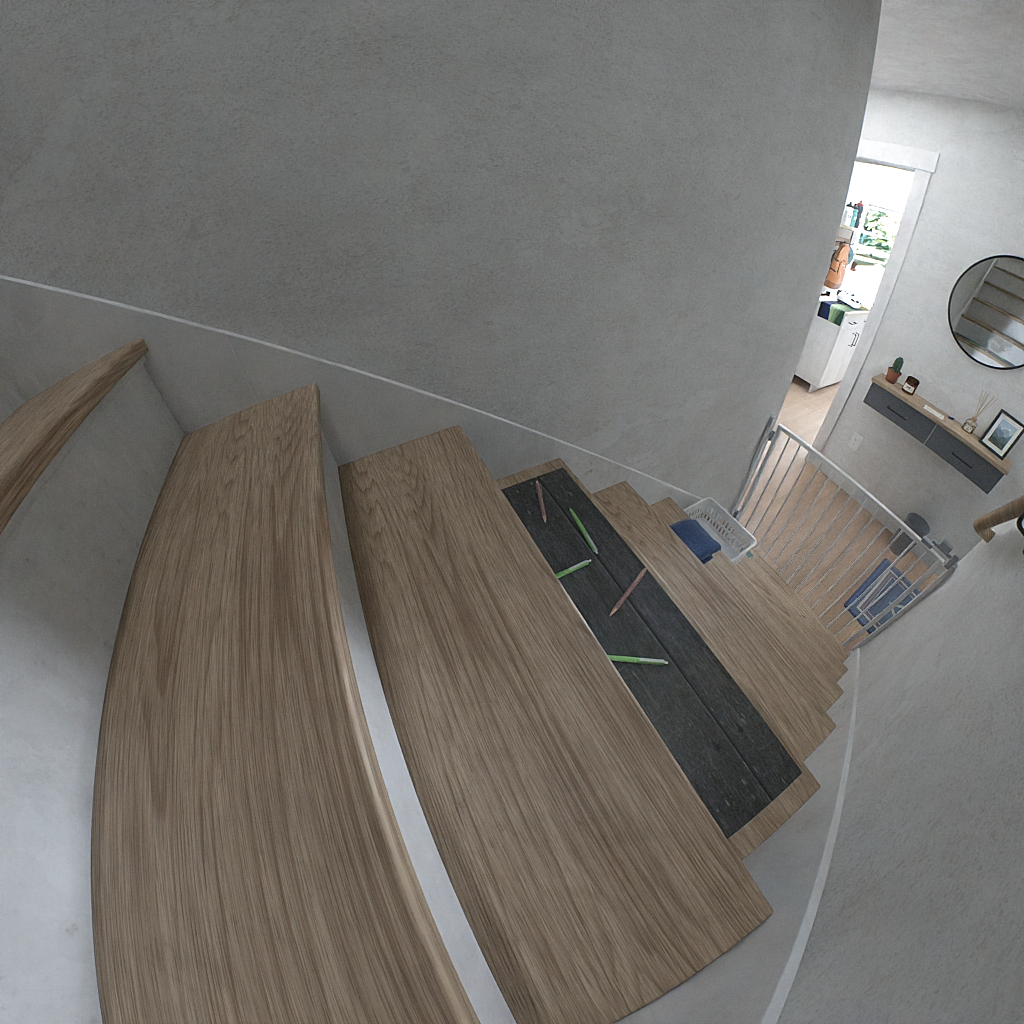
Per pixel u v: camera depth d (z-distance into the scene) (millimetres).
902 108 859
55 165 207
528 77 418
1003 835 107
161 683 244
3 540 160
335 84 334
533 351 807
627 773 354
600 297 779
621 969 209
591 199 615
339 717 239
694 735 528
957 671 380
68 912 86
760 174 680
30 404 315
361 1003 106
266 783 199
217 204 374
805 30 411
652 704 575
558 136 508
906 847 186
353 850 174
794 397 3062
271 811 186
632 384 999
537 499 926
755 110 553
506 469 983
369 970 121
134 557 344
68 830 125
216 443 512
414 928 142
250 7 209
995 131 567
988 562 589
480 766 371
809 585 1728
